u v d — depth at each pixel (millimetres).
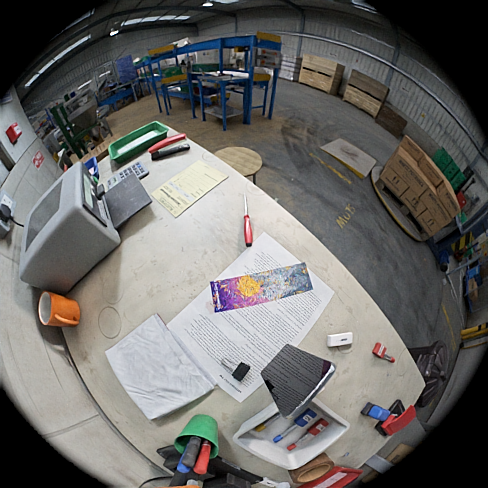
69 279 254
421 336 830
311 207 1526
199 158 481
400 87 2175
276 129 2261
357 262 1268
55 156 680
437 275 1134
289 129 2295
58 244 192
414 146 1075
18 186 202
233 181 431
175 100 3241
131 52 4952
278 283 310
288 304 292
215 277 317
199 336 265
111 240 302
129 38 3496
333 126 2615
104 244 292
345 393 196
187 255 336
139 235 357
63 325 204
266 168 1765
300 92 4058
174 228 365
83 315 261
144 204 353
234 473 94
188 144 511
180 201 396
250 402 208
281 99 3251
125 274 314
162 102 3268
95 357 221
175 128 2297
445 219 836
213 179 430
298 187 1643
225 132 2162
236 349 256
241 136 2103
